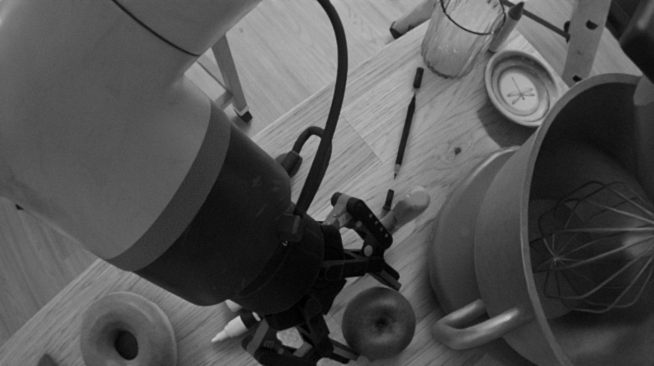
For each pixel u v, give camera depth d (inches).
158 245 7.17
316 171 8.79
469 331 8.75
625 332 12.20
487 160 15.87
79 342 13.35
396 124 17.32
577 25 39.95
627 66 62.25
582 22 39.14
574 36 41.70
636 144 5.52
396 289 14.36
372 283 15.80
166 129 6.74
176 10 5.18
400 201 11.05
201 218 7.48
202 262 7.85
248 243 8.26
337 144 16.96
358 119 17.26
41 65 4.66
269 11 59.00
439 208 16.63
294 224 8.66
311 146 16.87
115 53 5.11
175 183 6.92
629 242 13.72
